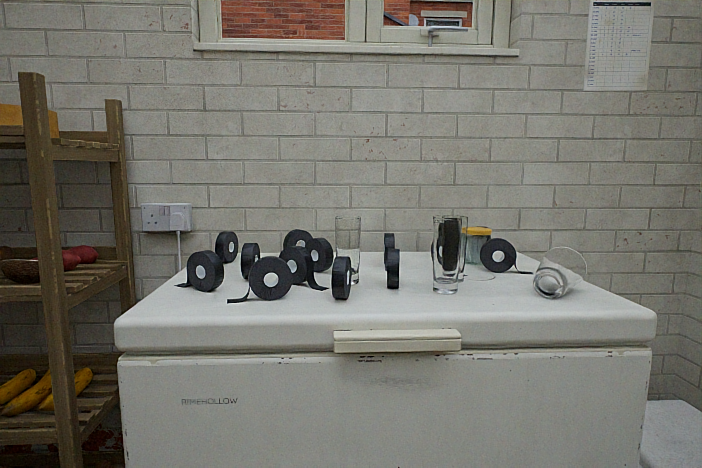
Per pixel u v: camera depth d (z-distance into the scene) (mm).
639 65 1366
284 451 788
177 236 1324
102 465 1353
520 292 898
